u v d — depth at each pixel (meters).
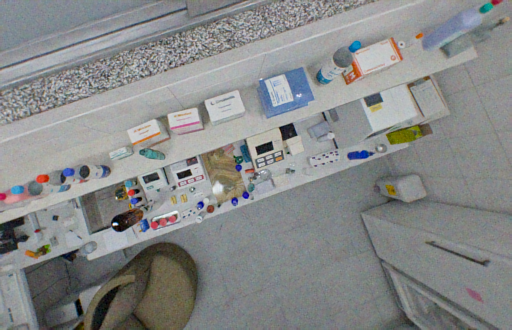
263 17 0.520
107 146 0.864
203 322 2.170
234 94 0.796
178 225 1.374
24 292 1.471
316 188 2.288
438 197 1.867
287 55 0.706
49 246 1.491
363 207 2.271
